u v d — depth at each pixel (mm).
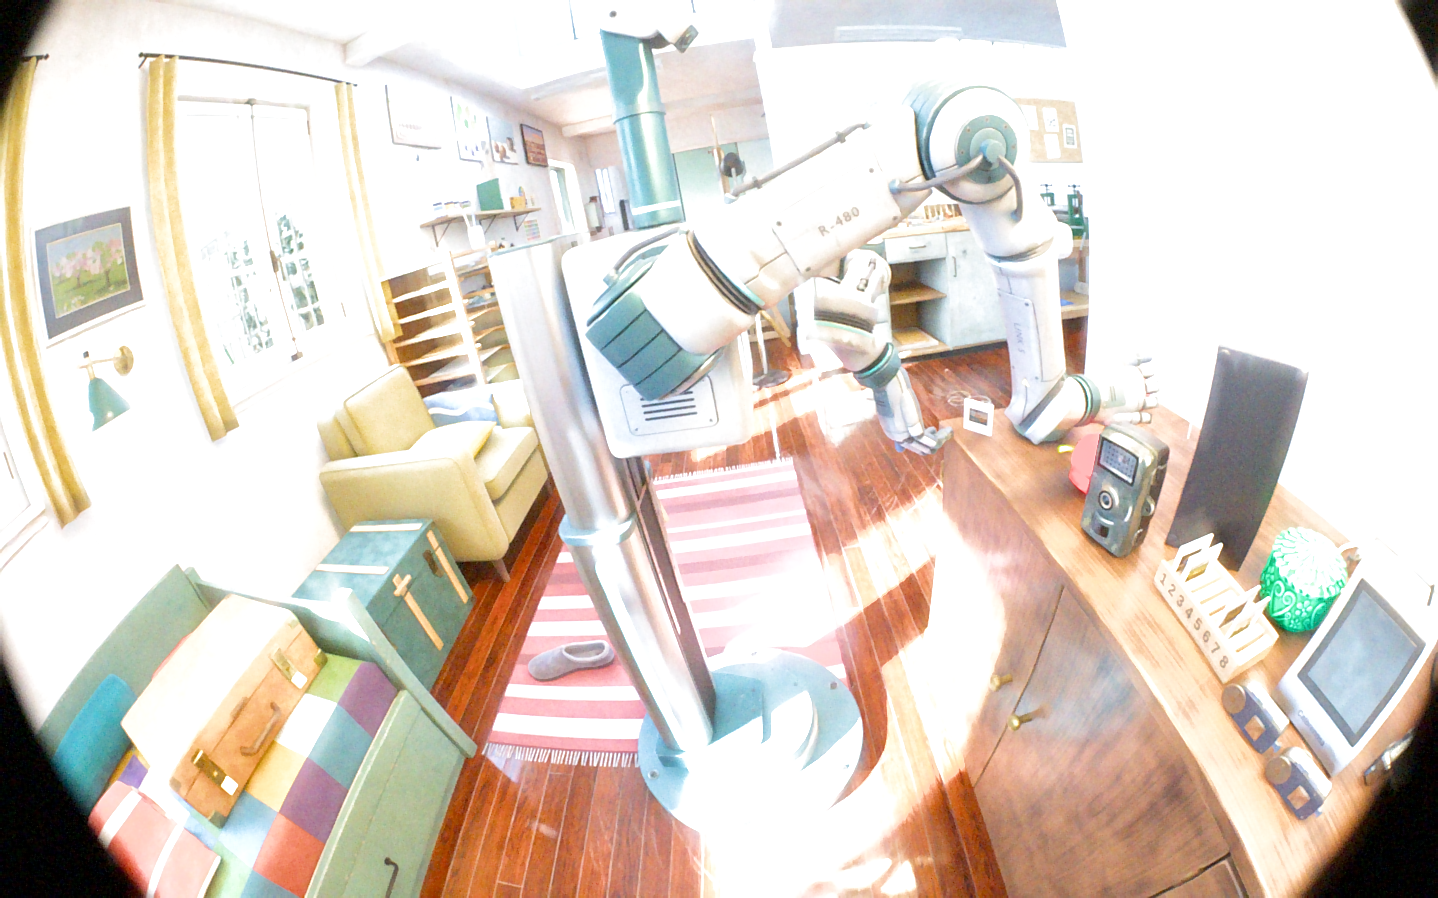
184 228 870
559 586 1630
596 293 481
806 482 2041
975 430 697
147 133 636
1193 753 169
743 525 1830
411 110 2408
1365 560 113
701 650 916
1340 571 159
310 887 295
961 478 699
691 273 333
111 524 552
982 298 2840
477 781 878
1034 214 327
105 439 584
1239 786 116
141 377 757
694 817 761
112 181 551
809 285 2921
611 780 904
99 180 491
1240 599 223
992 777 545
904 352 3031
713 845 725
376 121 2090
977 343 2971
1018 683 504
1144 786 216
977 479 639
